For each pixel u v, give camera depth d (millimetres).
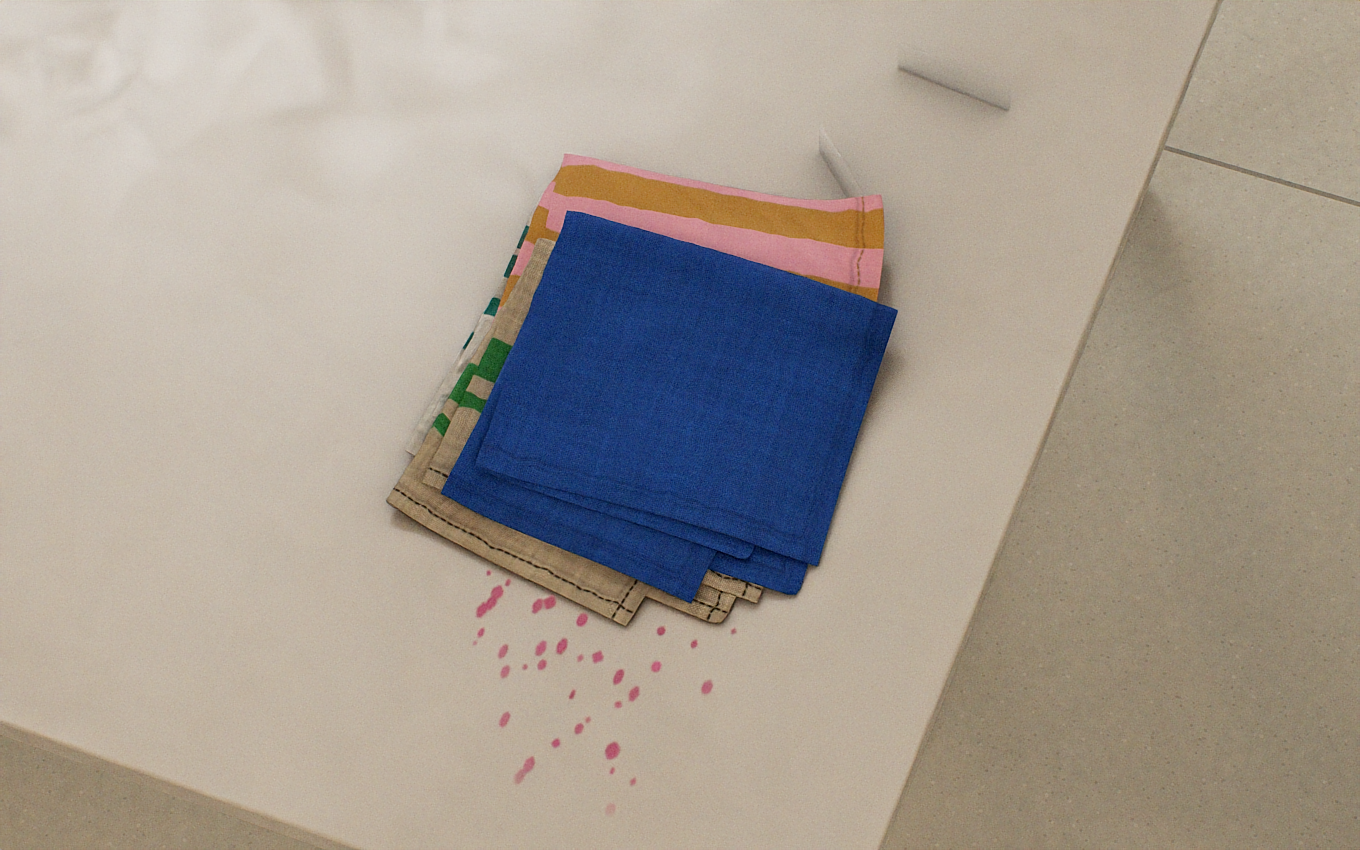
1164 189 2250
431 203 1319
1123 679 2064
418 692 1209
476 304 1294
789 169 1324
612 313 1268
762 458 1243
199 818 2026
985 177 1321
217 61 1356
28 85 1351
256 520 1247
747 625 1221
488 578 1233
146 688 1212
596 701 1206
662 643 1218
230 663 1217
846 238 1293
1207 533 2115
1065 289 1293
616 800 1186
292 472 1257
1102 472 2139
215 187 1324
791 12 1364
